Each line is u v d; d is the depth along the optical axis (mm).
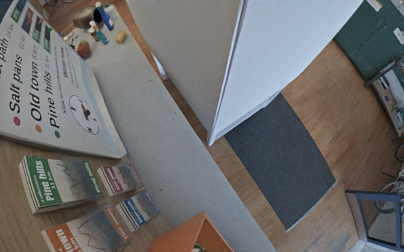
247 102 751
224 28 230
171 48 596
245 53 286
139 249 411
